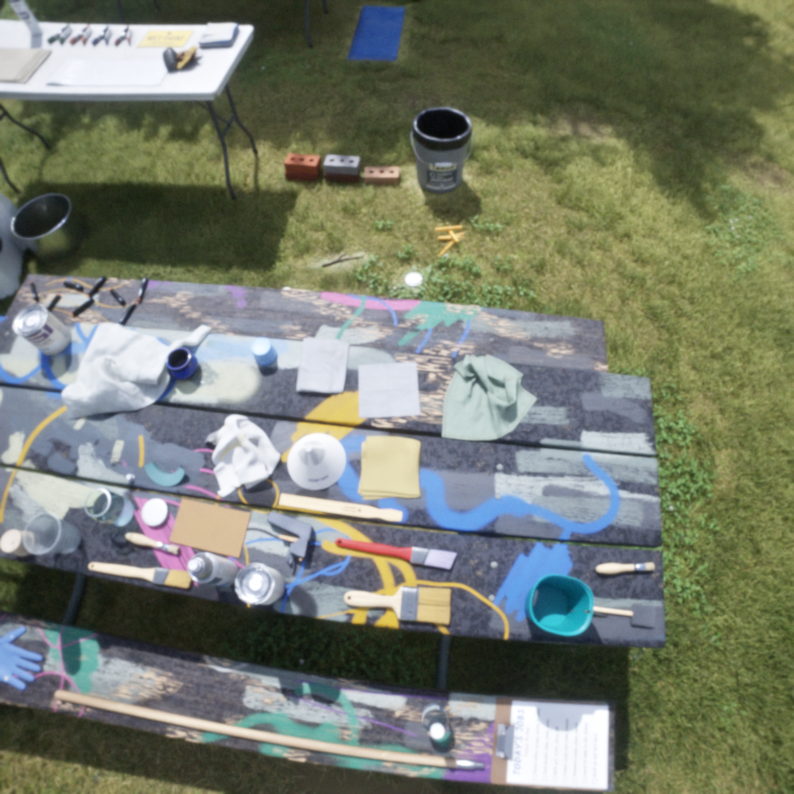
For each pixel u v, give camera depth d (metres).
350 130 2.905
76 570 1.085
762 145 2.975
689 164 2.818
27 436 1.230
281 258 2.443
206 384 1.304
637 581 1.098
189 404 1.278
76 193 2.681
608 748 1.194
